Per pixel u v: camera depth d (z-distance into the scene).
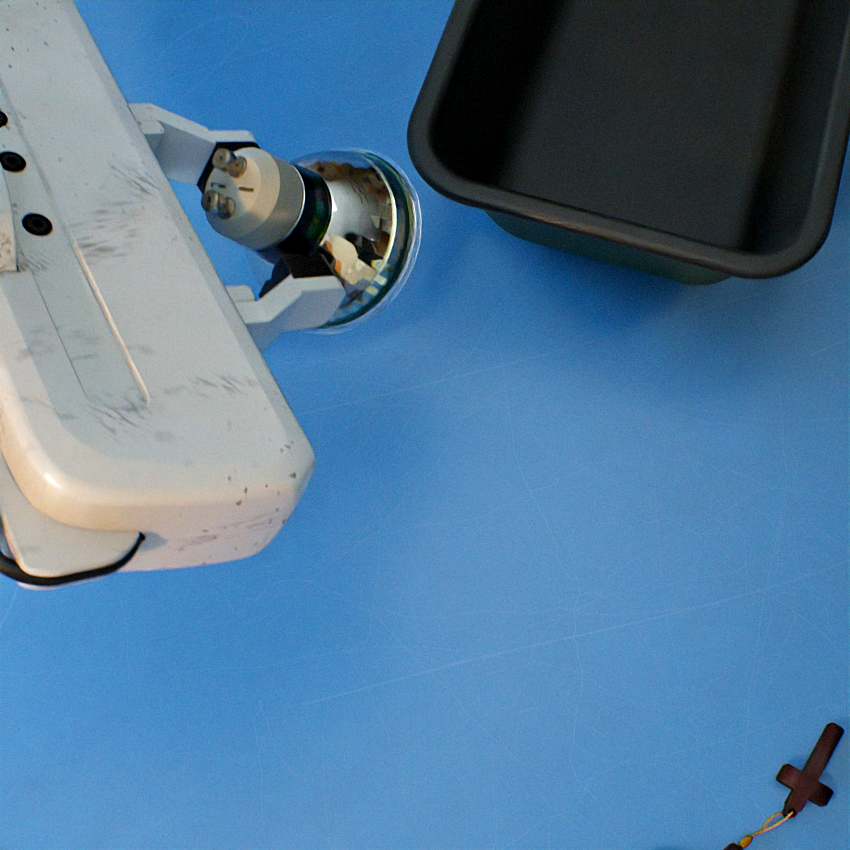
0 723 0.483
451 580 0.493
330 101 0.566
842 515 0.492
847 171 0.541
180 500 0.304
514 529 0.498
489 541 0.497
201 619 0.493
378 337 0.527
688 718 0.471
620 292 0.528
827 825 0.454
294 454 0.326
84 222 0.341
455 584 0.492
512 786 0.466
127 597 0.497
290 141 0.560
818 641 0.477
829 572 0.485
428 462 0.509
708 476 0.501
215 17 0.586
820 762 0.457
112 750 0.478
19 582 0.290
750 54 0.562
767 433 0.505
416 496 0.505
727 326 0.521
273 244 0.392
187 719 0.481
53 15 0.390
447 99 0.485
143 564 0.321
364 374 0.522
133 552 0.306
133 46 0.583
